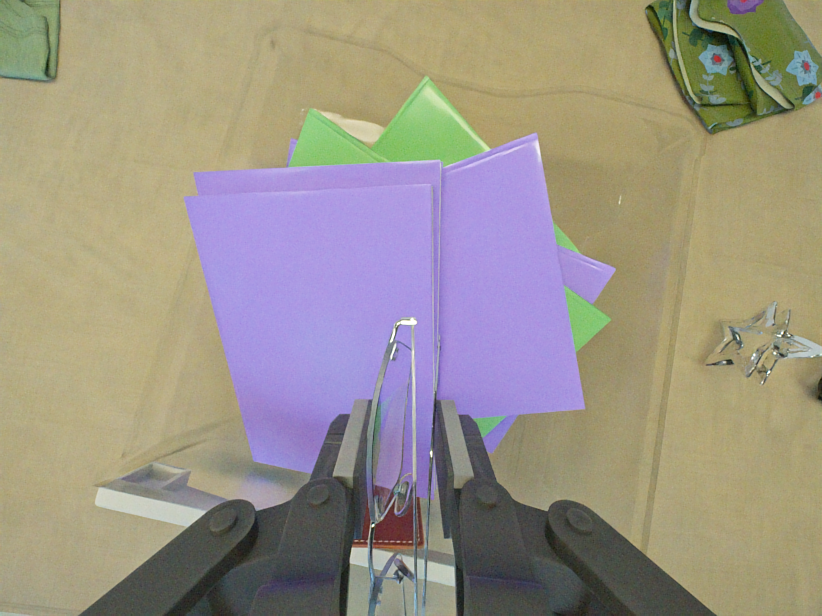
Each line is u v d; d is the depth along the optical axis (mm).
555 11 376
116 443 313
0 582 298
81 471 309
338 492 71
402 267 180
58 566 301
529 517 71
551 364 195
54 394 314
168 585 53
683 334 347
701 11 366
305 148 199
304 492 71
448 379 219
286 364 230
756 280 357
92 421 314
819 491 338
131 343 322
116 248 330
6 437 309
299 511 66
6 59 331
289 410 246
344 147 192
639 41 377
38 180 332
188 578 54
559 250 188
